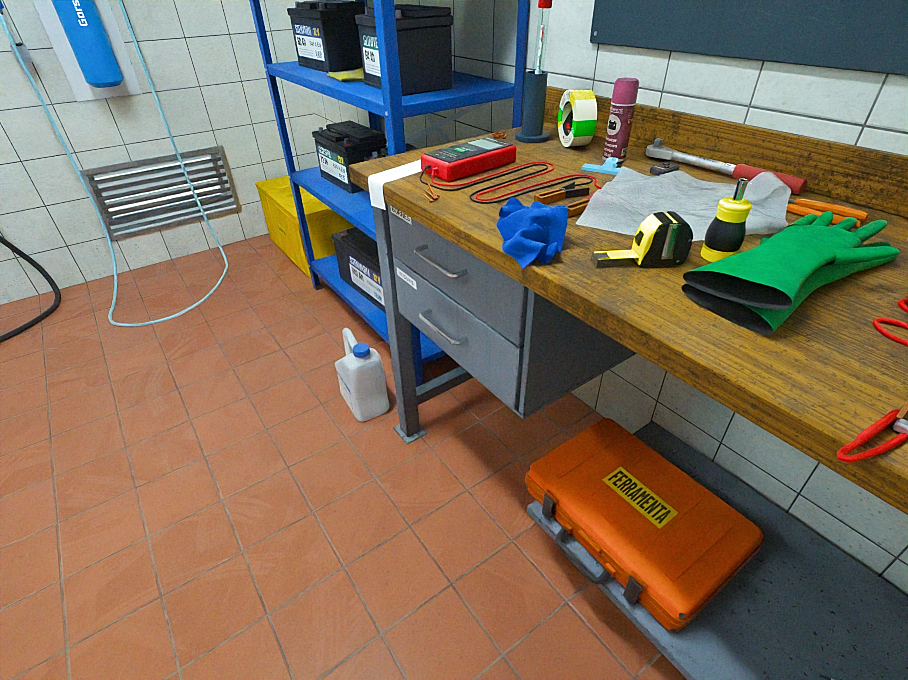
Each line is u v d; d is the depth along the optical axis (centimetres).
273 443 163.0
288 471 153.7
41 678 110.1
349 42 166.0
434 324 116.6
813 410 48.7
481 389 181.5
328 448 160.7
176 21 223.5
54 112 214.6
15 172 216.7
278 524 139.0
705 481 127.1
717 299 64.4
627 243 78.5
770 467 123.8
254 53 246.6
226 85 246.2
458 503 143.1
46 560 132.2
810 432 47.9
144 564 130.6
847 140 87.6
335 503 144.1
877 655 94.9
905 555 105.4
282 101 264.4
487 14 145.6
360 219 168.3
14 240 227.6
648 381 146.4
